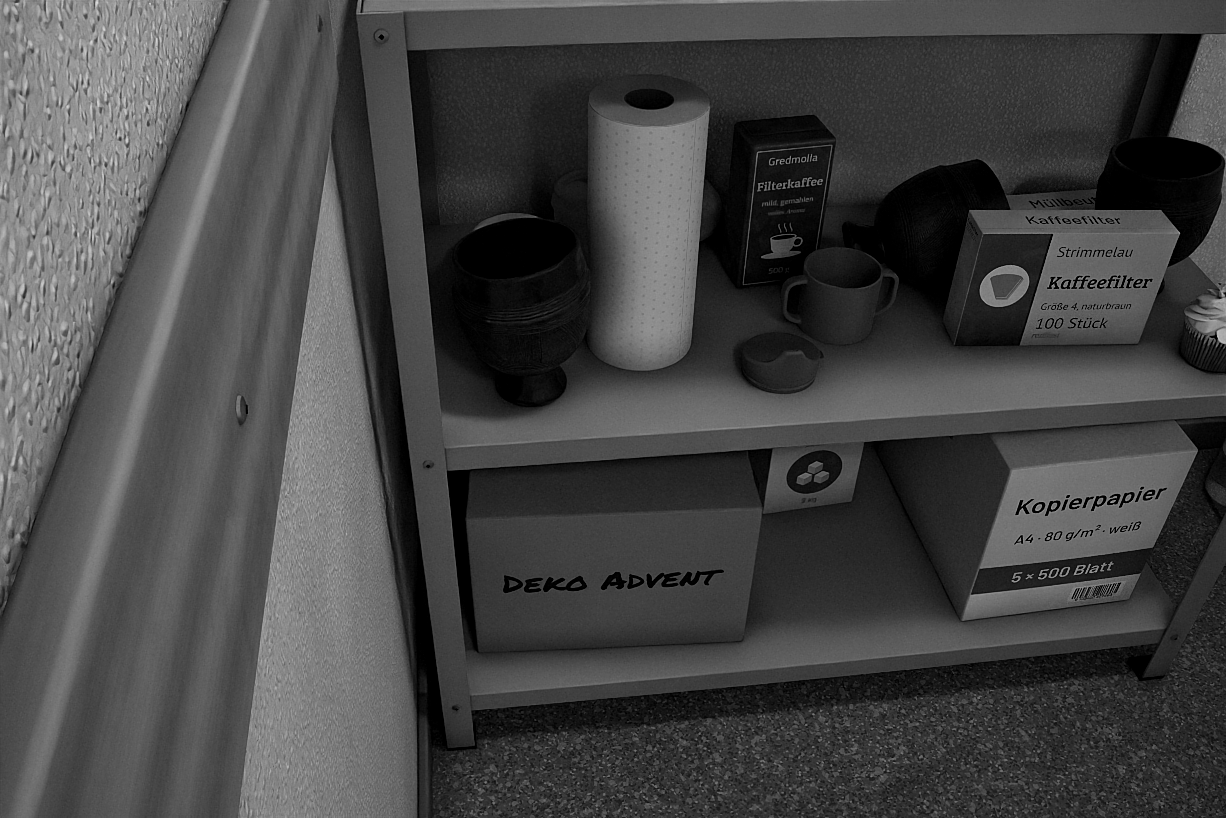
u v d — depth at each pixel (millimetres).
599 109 976
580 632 1296
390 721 992
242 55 439
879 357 1144
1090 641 1350
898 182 1393
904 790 1293
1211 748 1338
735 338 1164
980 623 1356
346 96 962
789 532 1468
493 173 1320
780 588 1395
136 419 273
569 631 1294
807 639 1335
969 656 1337
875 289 1128
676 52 1252
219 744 324
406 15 774
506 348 994
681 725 1358
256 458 406
